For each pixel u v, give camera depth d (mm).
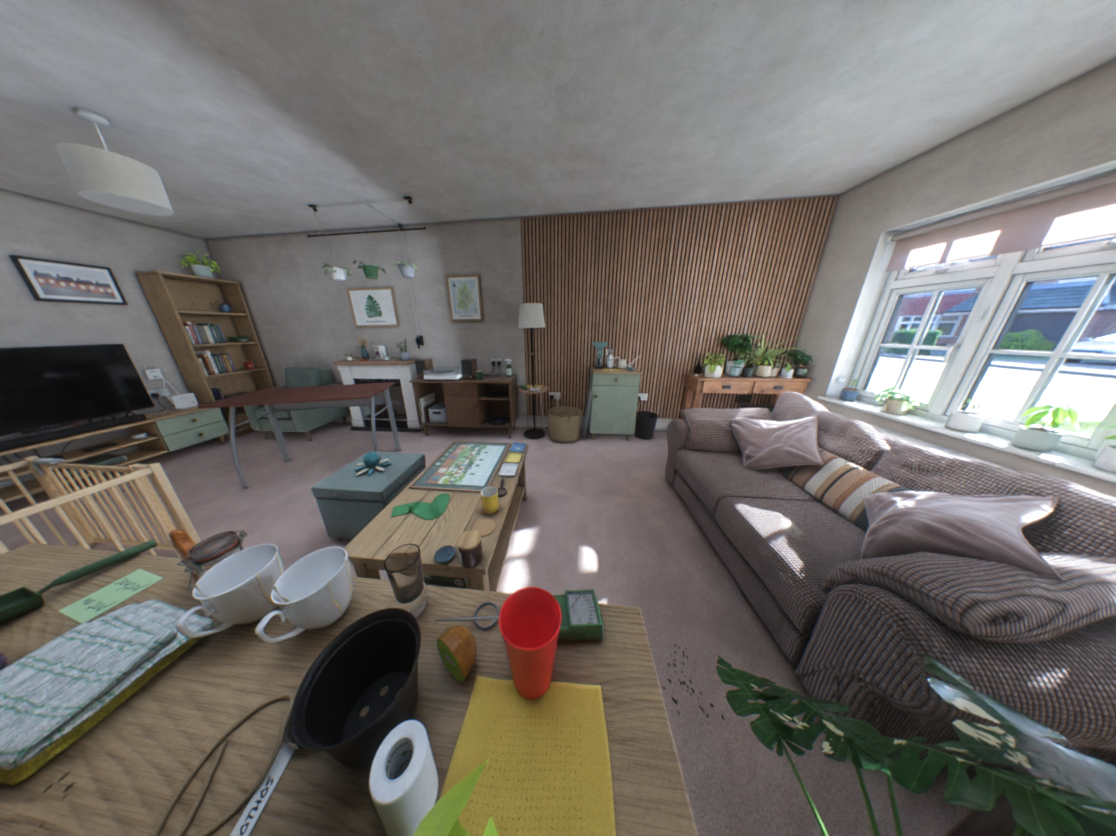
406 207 2382
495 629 366
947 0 915
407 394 3159
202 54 1048
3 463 1997
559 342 2965
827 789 710
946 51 1088
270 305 3241
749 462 1573
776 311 2623
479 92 1239
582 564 1398
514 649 269
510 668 297
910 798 695
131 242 2562
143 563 482
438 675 319
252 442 3036
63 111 1302
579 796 234
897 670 626
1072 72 1191
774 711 504
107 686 287
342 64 1097
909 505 906
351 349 3297
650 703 292
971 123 1488
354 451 2762
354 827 222
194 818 227
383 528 1085
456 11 922
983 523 712
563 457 2555
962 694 390
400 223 2735
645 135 1537
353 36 994
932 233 1754
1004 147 1415
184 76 1137
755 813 677
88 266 2324
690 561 1404
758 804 690
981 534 696
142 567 474
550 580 1313
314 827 222
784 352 2523
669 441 2028
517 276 2800
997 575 629
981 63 1142
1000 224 1477
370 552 968
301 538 1608
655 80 1194
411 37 1001
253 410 2942
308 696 246
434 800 230
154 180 1449
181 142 1527
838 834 648
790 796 701
